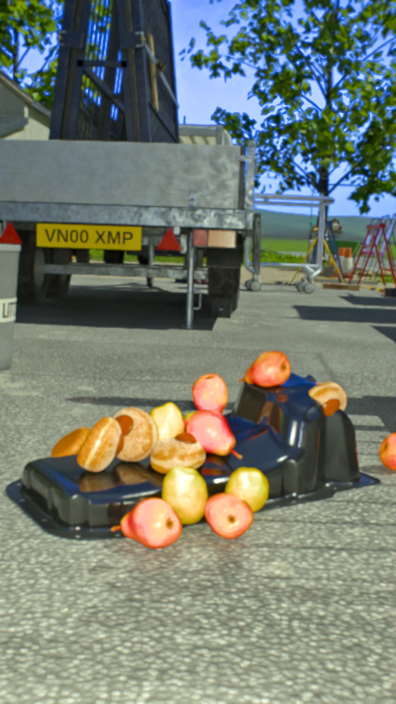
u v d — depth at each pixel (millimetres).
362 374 2579
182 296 6085
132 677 726
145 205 3616
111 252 10761
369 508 1234
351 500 1270
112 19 4506
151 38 4088
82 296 5663
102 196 3622
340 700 701
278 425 1298
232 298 4560
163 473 1180
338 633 825
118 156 3588
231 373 2495
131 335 3407
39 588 904
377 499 1280
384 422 1863
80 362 2598
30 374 2331
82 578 936
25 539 1051
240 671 743
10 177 3638
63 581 926
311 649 790
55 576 939
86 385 2190
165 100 4910
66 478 1139
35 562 977
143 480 1149
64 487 1106
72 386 2167
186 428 1264
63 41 3724
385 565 1010
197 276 4714
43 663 743
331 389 1337
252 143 3540
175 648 782
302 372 2572
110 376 2352
